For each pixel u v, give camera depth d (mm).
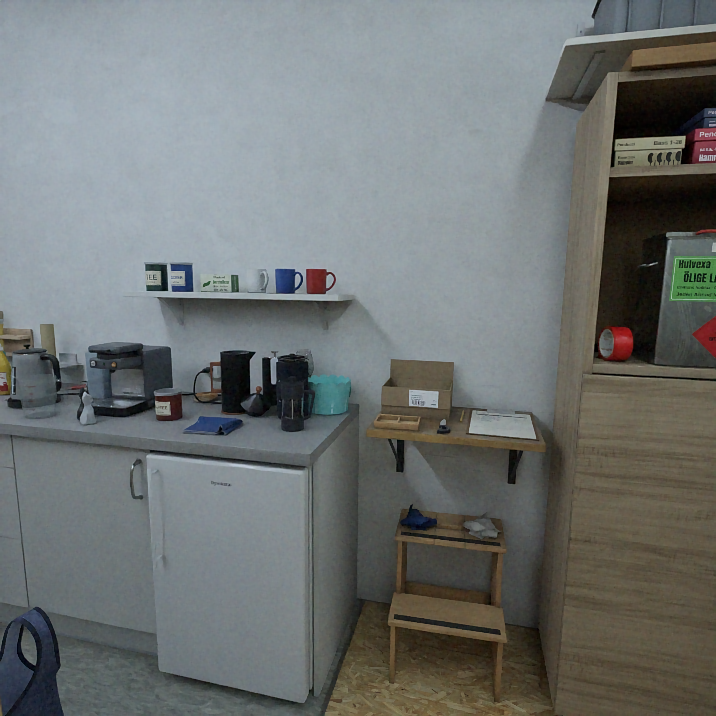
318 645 1601
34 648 1831
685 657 1356
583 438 1334
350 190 1890
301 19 1838
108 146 2110
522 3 1657
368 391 1994
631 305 1629
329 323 1991
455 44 1725
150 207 2106
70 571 1755
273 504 1470
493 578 1832
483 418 1732
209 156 2007
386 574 2098
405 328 1919
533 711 1588
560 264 1750
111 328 2245
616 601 1378
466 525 1800
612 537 1354
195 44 1950
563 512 1488
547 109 1687
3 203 2285
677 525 1309
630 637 1384
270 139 1935
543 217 1741
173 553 1587
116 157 2109
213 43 1932
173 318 2160
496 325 1835
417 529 1812
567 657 1436
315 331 2010
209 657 1615
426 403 1719
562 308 1679
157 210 2100
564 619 1422
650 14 1298
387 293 1915
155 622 1696
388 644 1875
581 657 1426
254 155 1961
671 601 1342
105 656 1796
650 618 1362
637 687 1400
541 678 1722
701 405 1252
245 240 2024
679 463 1285
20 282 2329
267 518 1482
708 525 1291
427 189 1821
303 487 1444
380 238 1890
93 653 1810
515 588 1970
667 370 1277
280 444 1495
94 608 1754
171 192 2072
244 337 2091
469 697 1639
